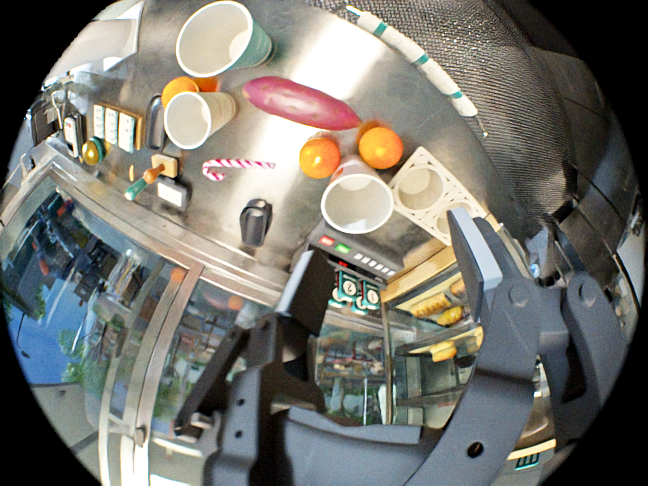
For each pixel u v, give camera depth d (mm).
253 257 438
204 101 148
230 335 66
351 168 221
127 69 112
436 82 196
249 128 254
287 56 169
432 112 207
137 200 319
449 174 236
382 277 467
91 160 209
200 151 280
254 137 266
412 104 205
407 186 308
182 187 328
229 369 58
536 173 861
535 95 425
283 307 68
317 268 88
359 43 149
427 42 505
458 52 487
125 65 102
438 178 258
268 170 312
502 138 795
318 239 384
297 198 354
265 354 51
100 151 223
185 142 193
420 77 171
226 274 402
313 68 183
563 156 603
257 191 346
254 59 141
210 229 410
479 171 258
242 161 293
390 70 173
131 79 134
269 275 444
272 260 464
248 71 183
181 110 172
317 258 90
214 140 266
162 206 359
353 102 218
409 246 424
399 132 242
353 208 287
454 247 63
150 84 160
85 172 230
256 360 51
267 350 52
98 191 251
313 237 383
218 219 408
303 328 71
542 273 1852
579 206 705
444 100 188
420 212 297
